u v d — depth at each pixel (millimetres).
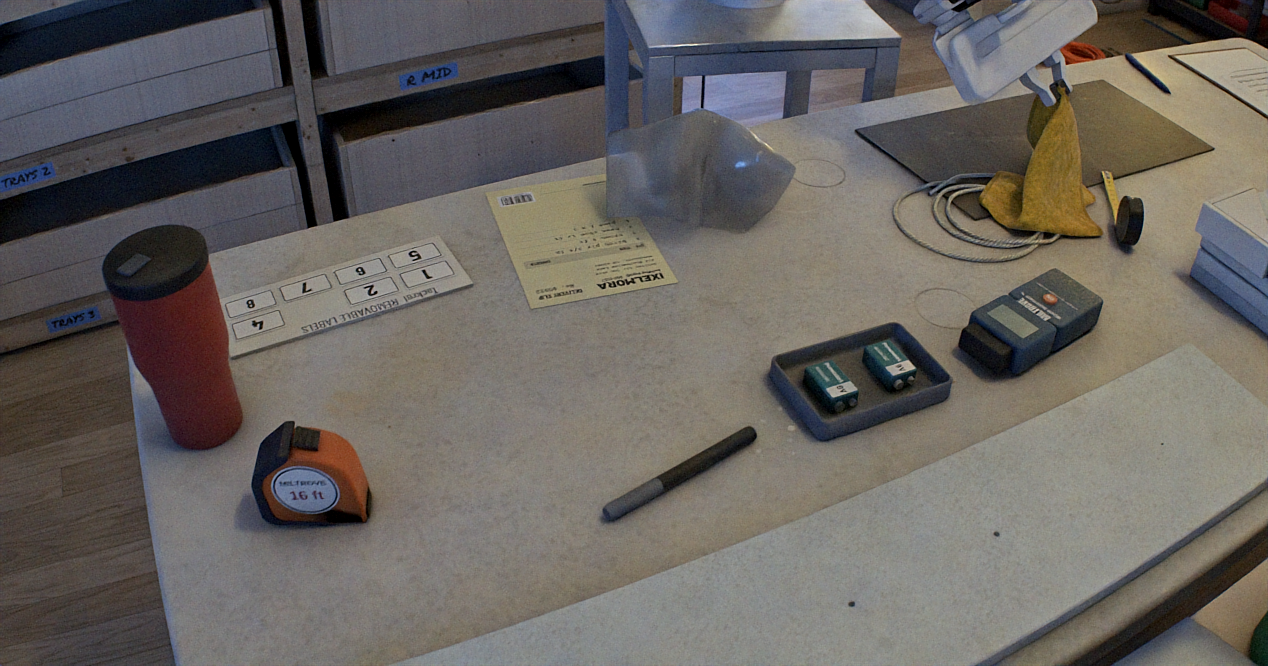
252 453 786
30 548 1599
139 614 1510
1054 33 1035
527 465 785
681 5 1587
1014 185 1111
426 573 697
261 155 2326
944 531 704
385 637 650
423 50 2120
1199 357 857
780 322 930
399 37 2079
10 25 2097
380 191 2259
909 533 704
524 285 971
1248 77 1453
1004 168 1163
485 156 2335
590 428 819
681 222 1063
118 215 1993
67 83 1789
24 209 2149
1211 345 901
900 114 1276
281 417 821
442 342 903
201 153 2342
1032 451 767
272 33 1946
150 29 2049
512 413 831
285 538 716
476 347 898
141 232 729
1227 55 1524
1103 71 1430
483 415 829
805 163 1167
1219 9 3576
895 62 1530
